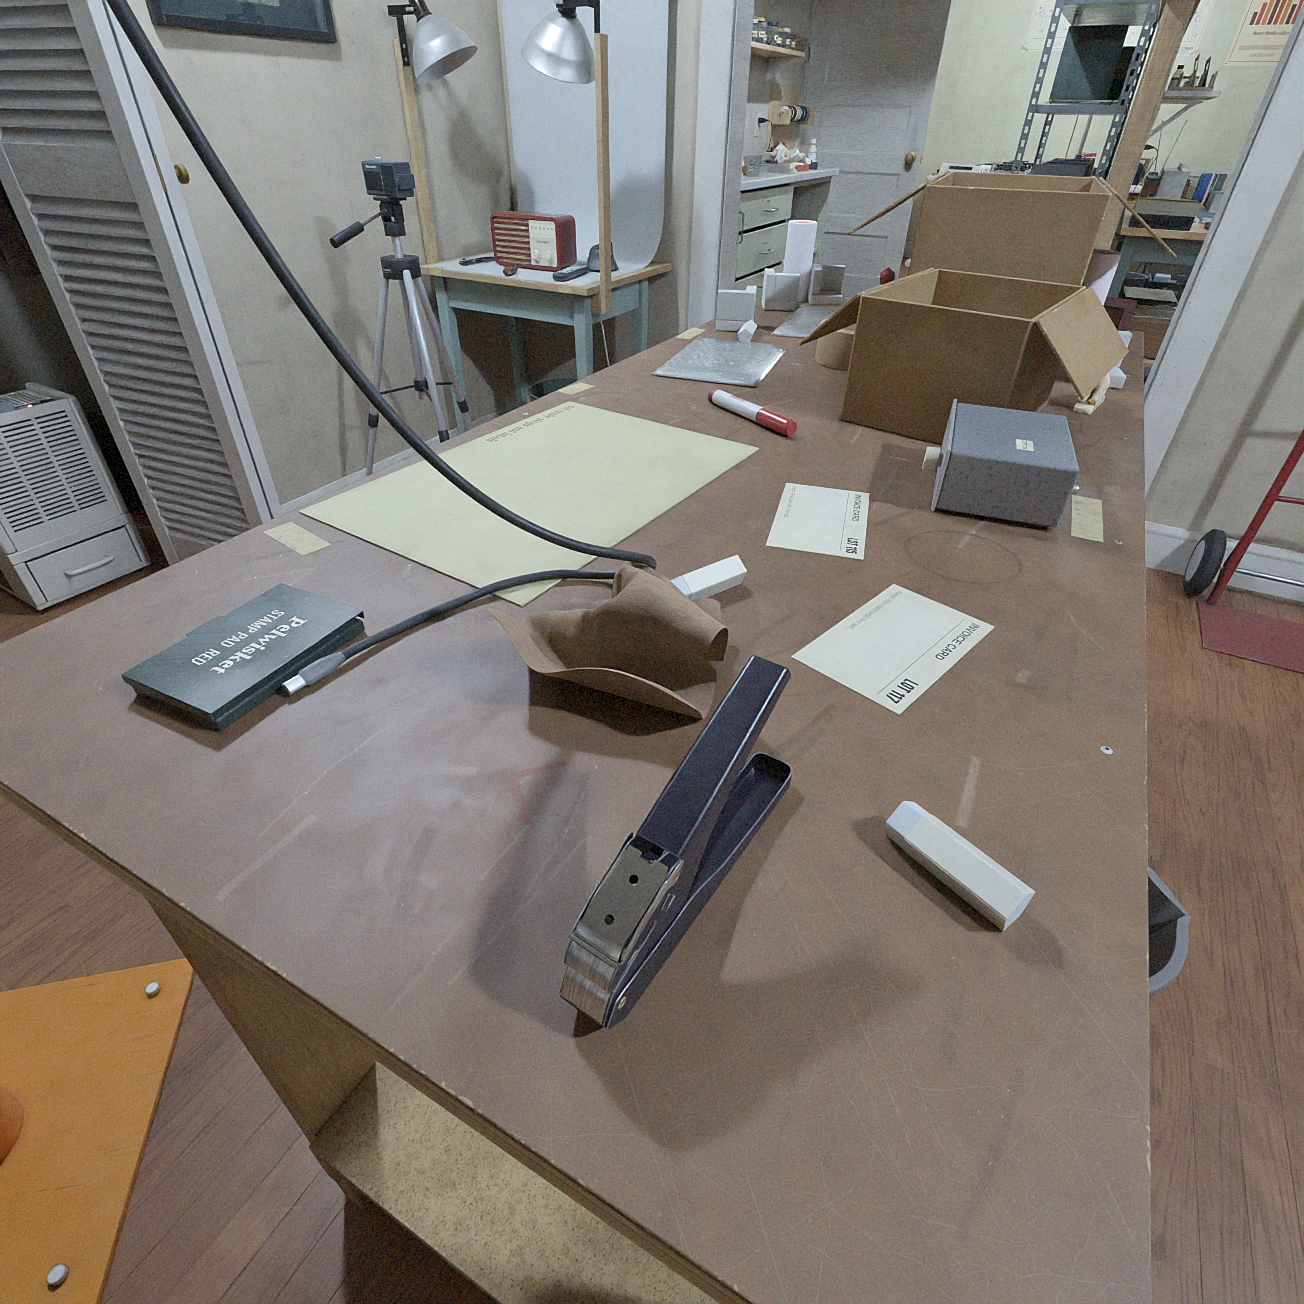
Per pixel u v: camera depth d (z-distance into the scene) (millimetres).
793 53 3931
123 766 372
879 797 364
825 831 346
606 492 646
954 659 457
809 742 395
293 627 448
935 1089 255
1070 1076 259
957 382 721
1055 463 577
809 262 1301
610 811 354
